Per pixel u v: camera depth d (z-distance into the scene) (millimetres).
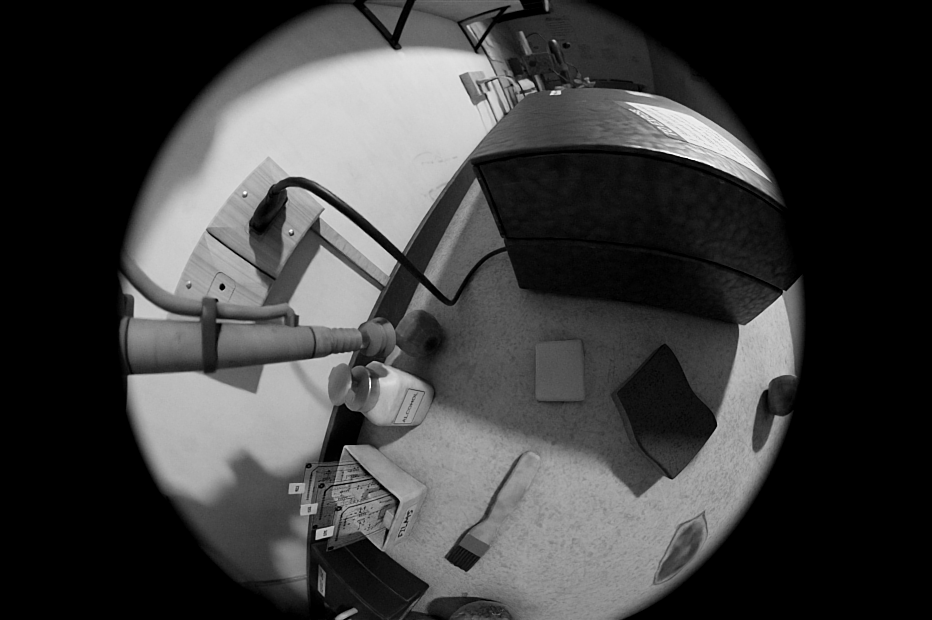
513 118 115
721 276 58
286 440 147
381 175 214
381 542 112
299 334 72
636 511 70
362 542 131
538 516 110
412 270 121
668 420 81
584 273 145
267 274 117
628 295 140
